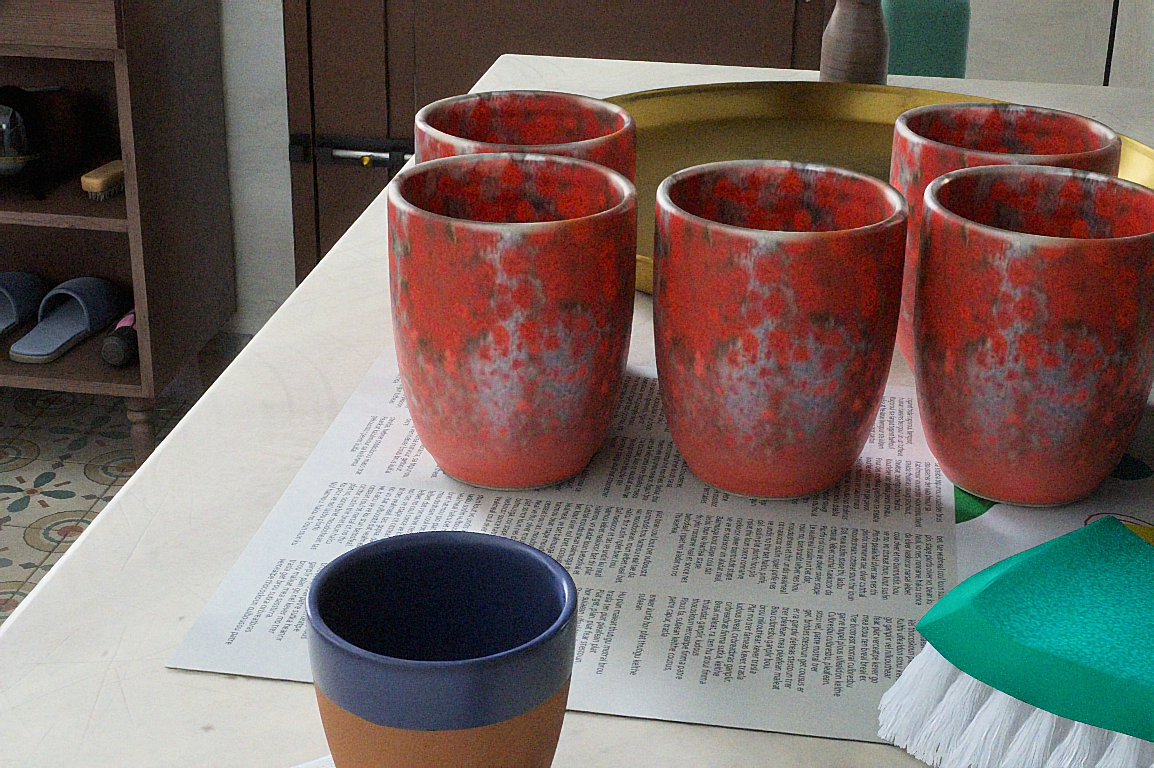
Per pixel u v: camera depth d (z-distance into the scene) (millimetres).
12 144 2469
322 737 483
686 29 2587
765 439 588
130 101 2374
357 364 711
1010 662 459
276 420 663
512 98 709
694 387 591
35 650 520
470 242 565
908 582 560
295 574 560
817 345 572
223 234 2759
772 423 584
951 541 585
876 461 637
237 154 2764
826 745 483
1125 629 461
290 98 2717
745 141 991
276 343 730
